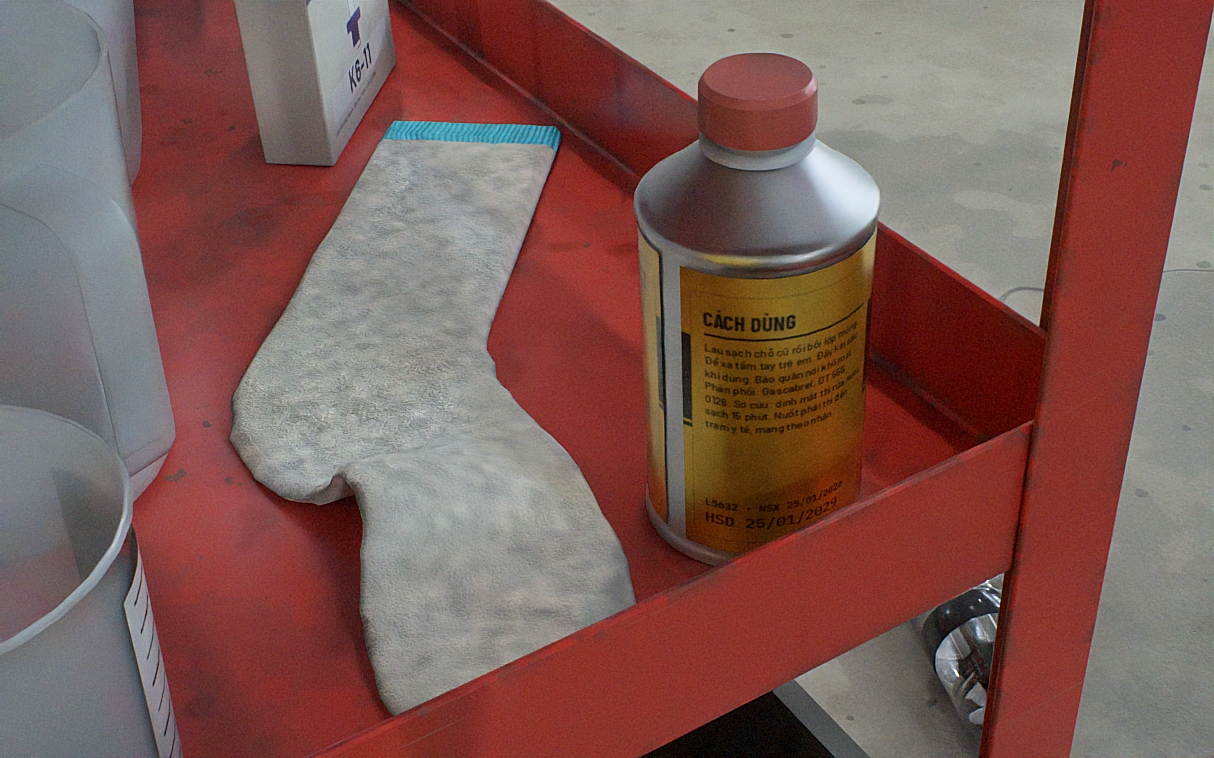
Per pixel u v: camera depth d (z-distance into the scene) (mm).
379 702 433
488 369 542
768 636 419
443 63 742
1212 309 1273
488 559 462
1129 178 395
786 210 405
